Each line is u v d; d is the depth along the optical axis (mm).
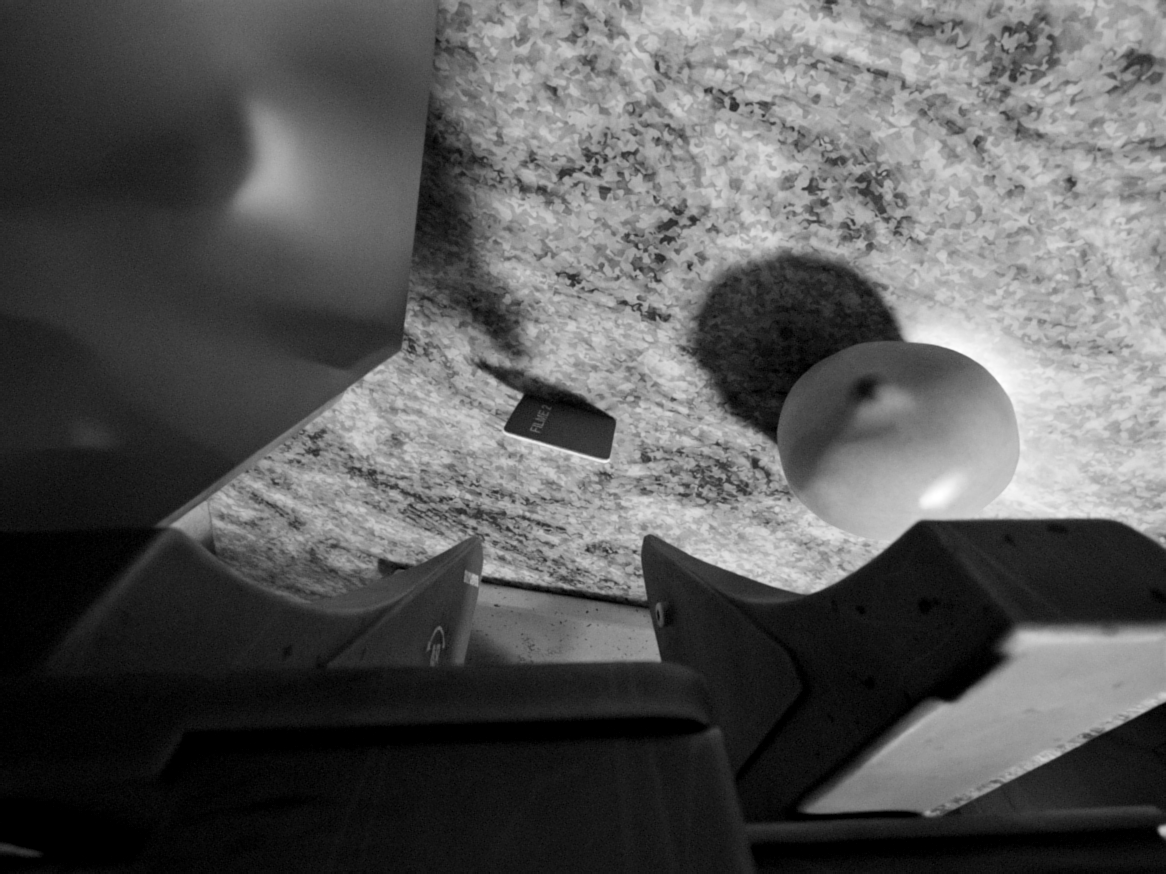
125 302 57
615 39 140
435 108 156
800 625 58
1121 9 121
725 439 203
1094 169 138
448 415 219
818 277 165
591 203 164
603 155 156
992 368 171
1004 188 144
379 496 252
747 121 145
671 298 176
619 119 150
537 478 230
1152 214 142
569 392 203
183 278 63
